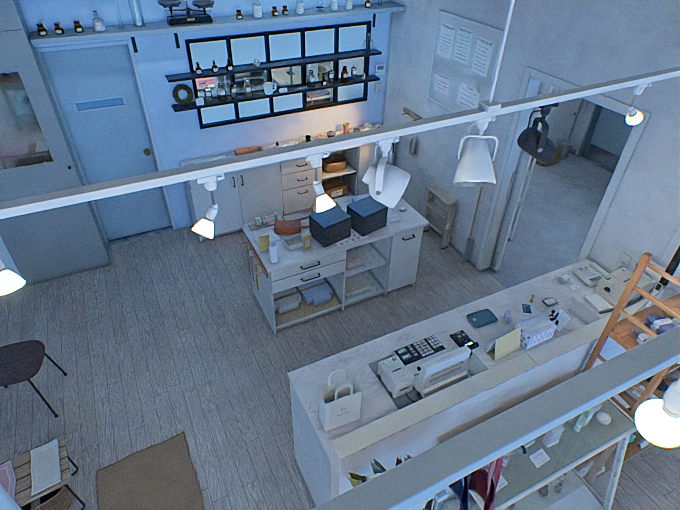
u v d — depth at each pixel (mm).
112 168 4919
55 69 4227
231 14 4537
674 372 3130
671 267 2846
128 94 4600
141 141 4899
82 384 3838
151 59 4443
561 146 6953
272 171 5229
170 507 3093
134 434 3498
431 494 474
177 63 4561
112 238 5348
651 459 3407
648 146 3108
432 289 4783
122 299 4614
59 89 4324
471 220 4935
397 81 5500
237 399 3739
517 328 2703
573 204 6097
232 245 5319
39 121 4006
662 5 2830
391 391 2707
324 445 2473
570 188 6418
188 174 1010
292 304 4379
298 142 5538
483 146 1377
